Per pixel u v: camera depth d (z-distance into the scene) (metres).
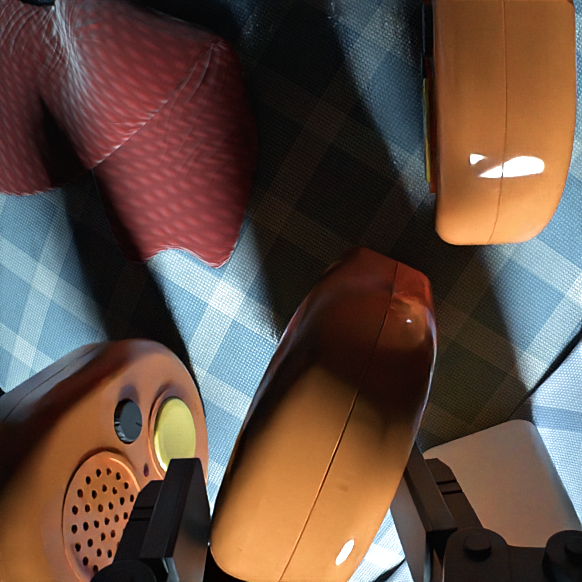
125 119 0.173
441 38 0.106
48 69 0.175
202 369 0.221
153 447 0.171
